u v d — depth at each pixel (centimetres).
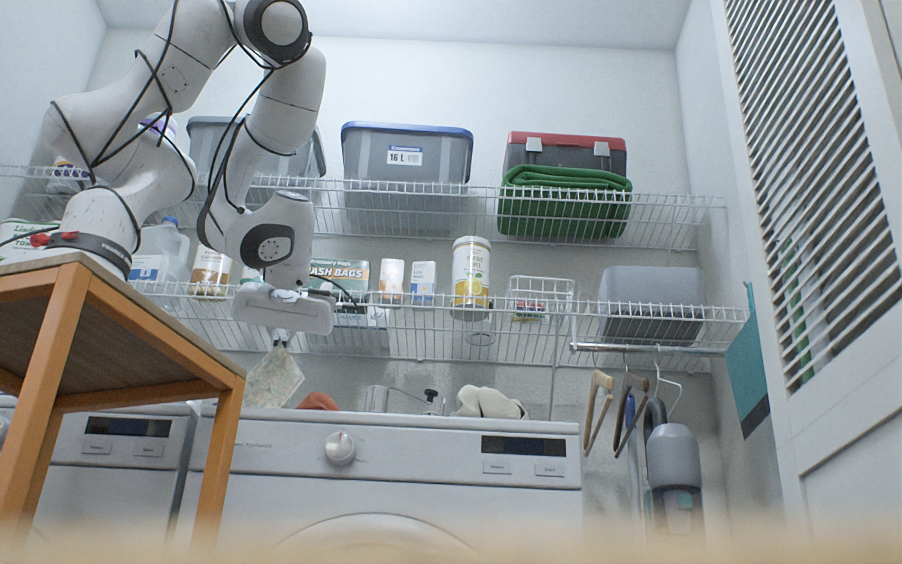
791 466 131.9
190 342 121.6
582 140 256.1
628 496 225.9
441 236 266.1
